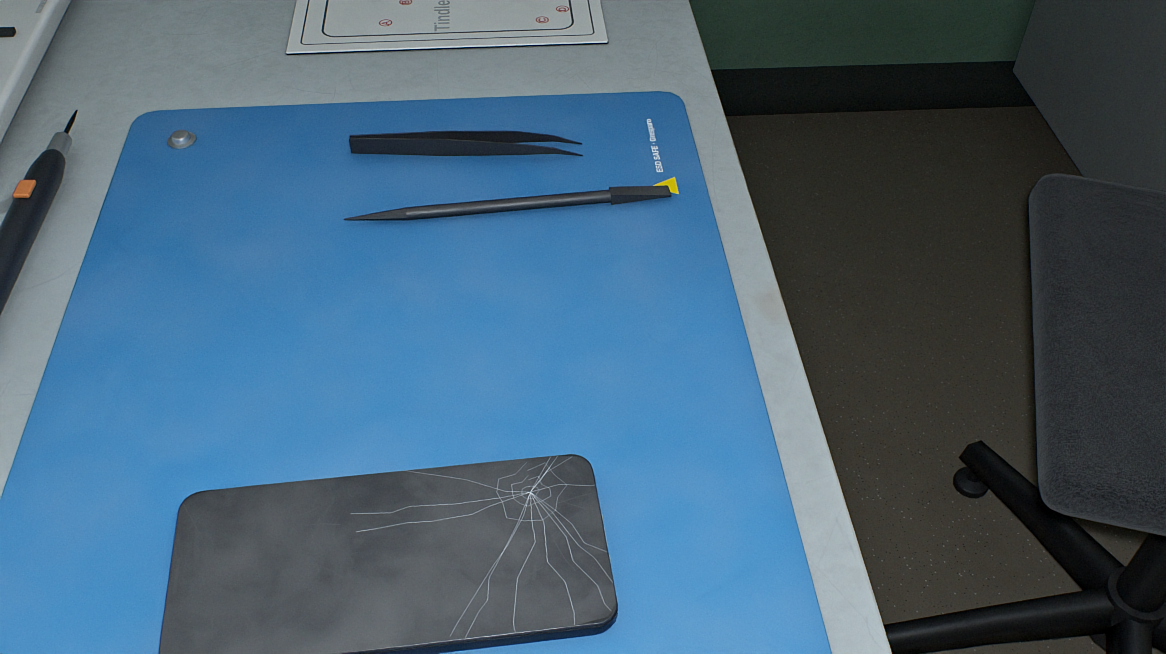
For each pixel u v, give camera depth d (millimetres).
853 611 384
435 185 547
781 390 457
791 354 472
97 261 504
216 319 478
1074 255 980
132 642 368
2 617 374
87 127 583
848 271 1708
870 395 1526
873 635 378
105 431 433
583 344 471
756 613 380
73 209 534
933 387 1539
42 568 388
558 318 482
